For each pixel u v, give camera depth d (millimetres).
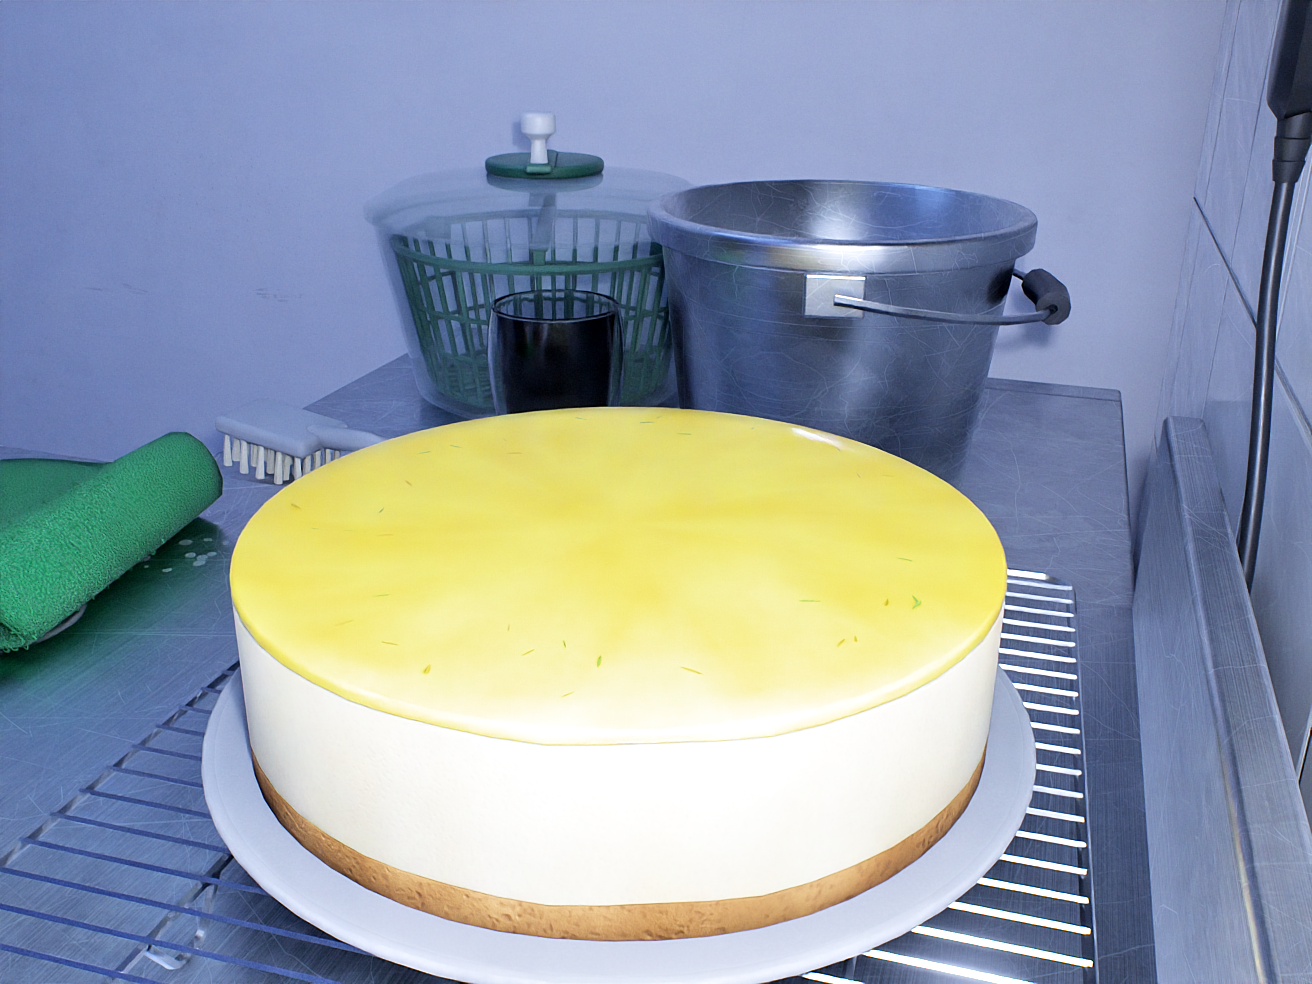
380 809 316
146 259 1345
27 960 350
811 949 310
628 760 293
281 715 333
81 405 1445
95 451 1462
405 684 308
